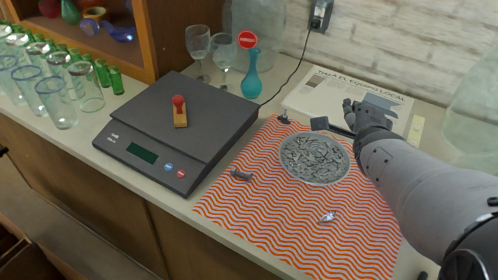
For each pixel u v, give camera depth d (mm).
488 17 926
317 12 1130
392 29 1089
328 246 707
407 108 1063
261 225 737
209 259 1019
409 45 1086
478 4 920
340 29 1177
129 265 1581
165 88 984
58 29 1257
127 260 1598
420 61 1104
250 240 709
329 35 1219
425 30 1034
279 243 707
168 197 781
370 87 1137
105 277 1533
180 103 838
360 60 1211
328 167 864
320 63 1305
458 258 143
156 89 978
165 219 1003
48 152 1152
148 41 962
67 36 1220
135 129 869
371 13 1087
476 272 129
